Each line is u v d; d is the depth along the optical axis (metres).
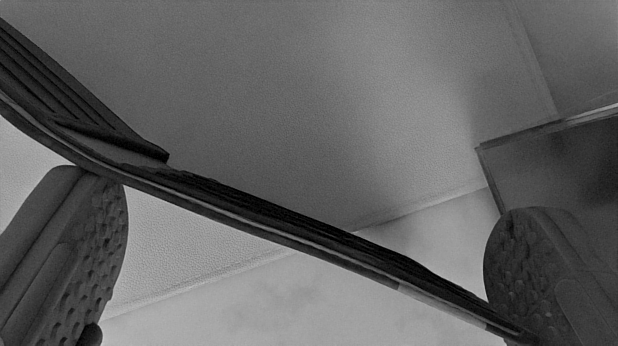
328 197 0.161
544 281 0.081
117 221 0.088
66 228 0.068
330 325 0.162
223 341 0.161
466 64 0.167
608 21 0.175
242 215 0.085
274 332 0.161
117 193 0.087
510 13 0.169
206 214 0.078
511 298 0.091
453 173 0.163
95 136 0.108
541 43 0.173
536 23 0.174
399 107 0.165
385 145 0.163
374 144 0.163
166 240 0.159
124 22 0.167
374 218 0.161
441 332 0.162
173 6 0.167
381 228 0.165
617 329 0.065
